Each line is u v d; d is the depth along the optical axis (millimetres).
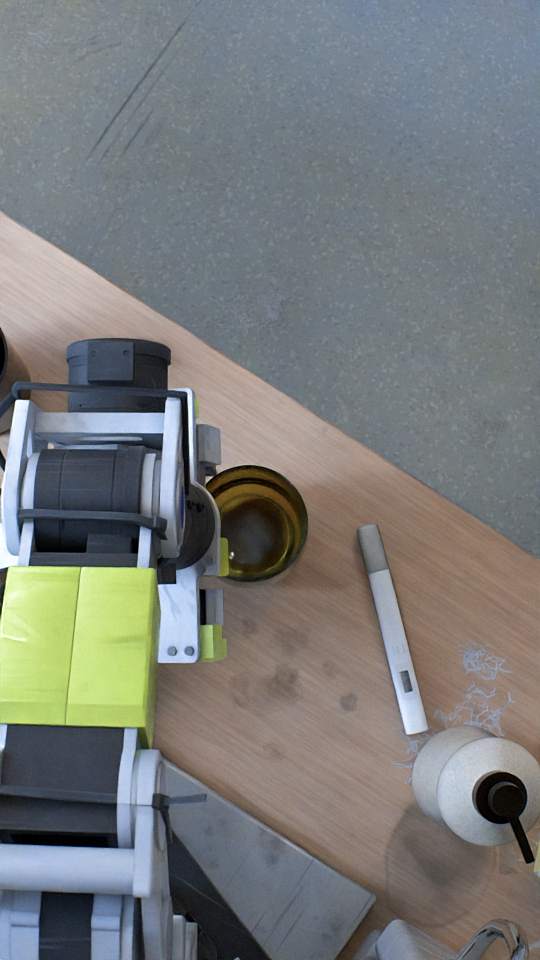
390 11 1941
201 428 749
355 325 1849
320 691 868
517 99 1911
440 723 863
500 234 1872
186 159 1899
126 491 557
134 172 1897
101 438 635
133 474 561
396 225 1876
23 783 482
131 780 475
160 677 871
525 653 870
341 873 841
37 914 487
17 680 508
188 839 834
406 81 1918
